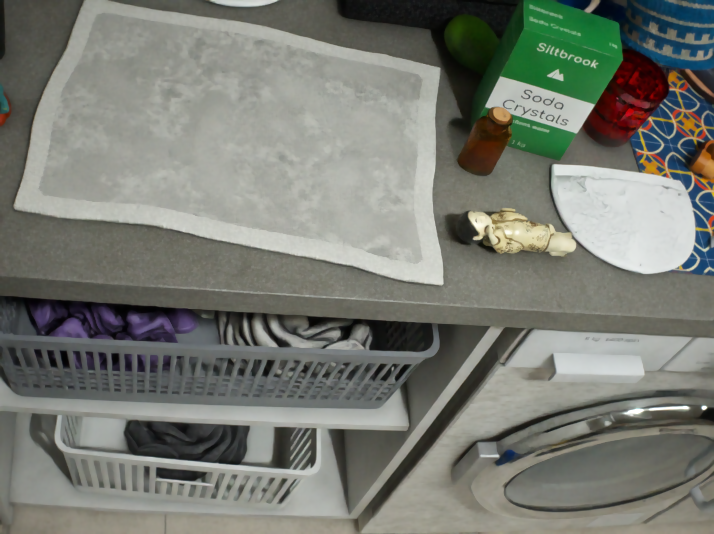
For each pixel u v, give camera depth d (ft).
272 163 3.053
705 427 3.936
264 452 5.365
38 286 2.683
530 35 2.926
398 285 2.932
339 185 3.069
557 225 3.229
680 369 3.688
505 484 4.371
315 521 5.478
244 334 4.135
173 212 2.859
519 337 3.386
